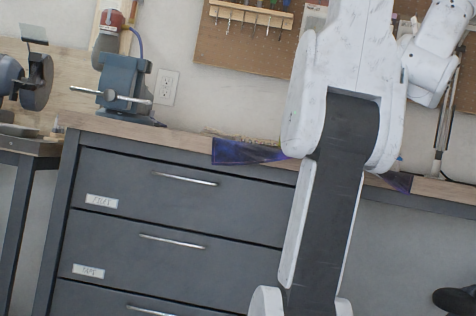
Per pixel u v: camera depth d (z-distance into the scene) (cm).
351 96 208.6
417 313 325.9
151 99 289.7
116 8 333.4
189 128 333.1
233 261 274.5
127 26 326.0
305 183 207.6
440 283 325.2
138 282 276.9
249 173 272.5
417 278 325.9
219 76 332.2
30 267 338.0
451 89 322.7
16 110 336.4
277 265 273.3
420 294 325.8
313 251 206.6
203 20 330.3
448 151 325.1
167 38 333.8
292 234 210.1
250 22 327.6
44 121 335.4
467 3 209.2
